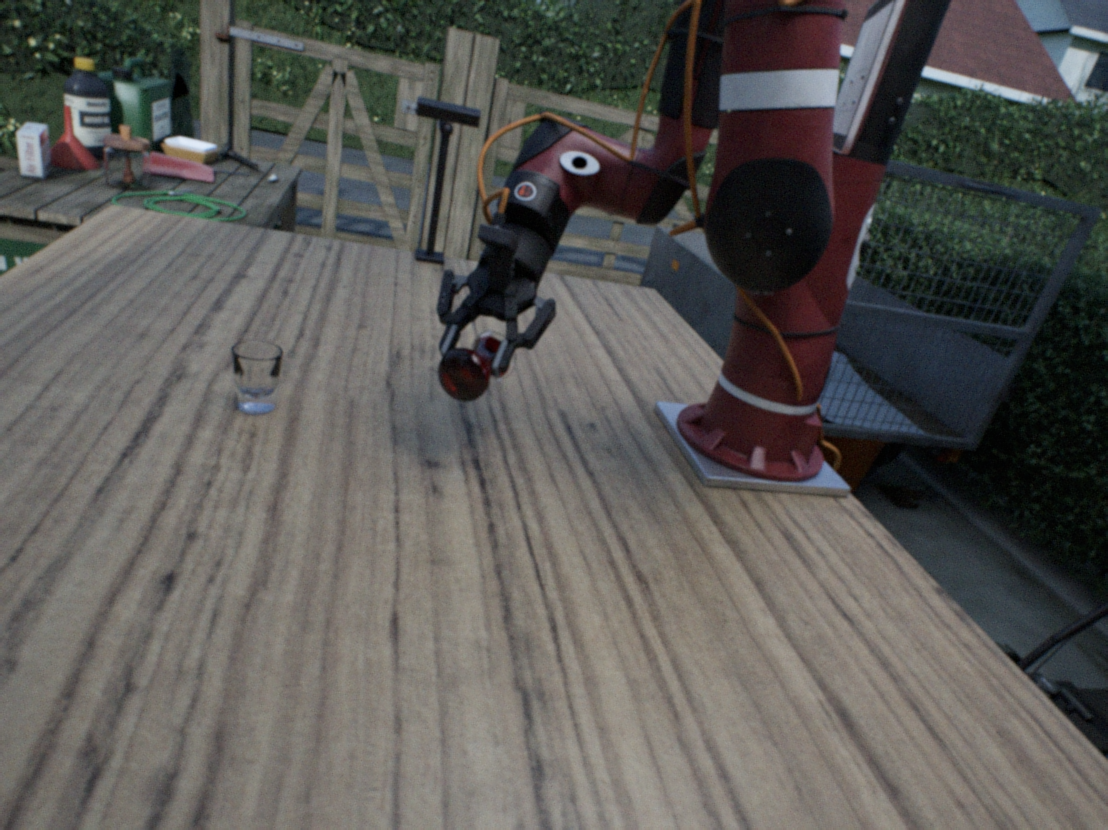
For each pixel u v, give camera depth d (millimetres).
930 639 734
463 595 645
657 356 1323
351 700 522
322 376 967
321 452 802
